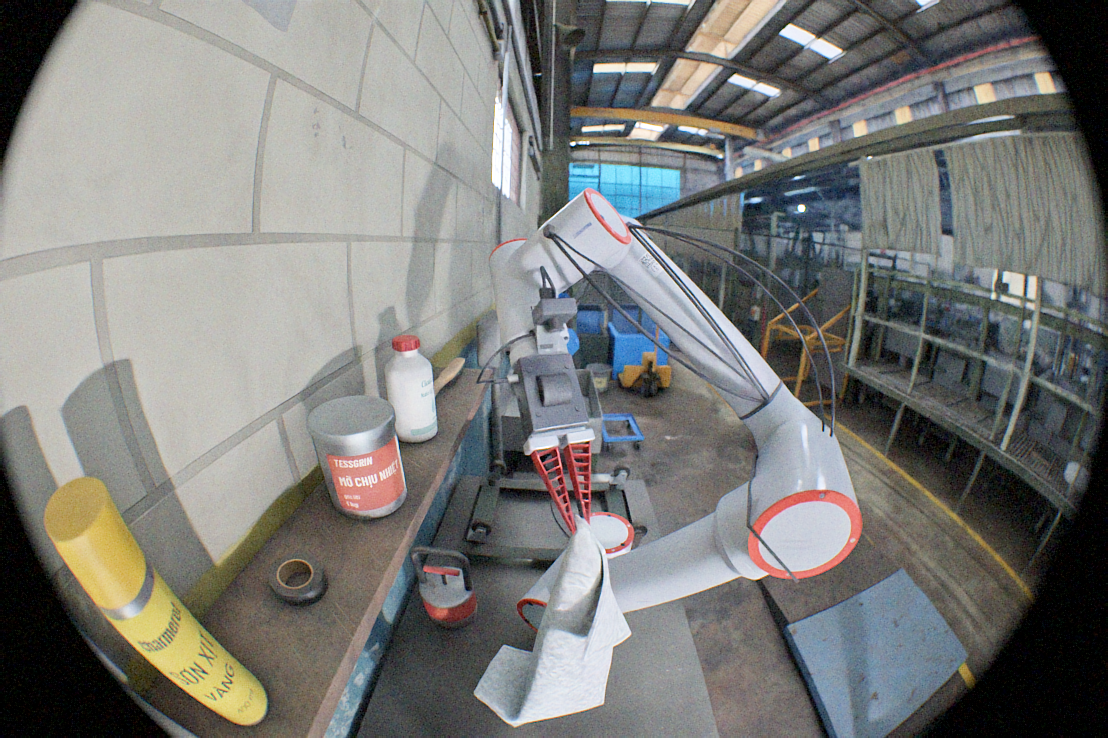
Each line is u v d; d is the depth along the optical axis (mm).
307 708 91
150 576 56
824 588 1005
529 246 411
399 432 524
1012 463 573
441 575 532
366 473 334
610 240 368
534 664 315
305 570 238
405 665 395
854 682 394
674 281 394
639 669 414
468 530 826
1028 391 754
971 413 1254
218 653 70
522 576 679
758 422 388
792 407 373
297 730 64
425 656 428
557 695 298
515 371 394
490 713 318
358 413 368
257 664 108
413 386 512
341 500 331
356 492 330
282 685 101
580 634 305
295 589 198
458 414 646
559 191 5223
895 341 2707
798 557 226
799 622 861
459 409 667
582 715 319
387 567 276
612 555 527
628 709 323
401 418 517
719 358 376
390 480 360
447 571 529
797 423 345
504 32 1321
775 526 240
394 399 513
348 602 218
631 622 536
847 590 918
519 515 903
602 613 287
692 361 440
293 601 190
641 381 3918
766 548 244
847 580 985
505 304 415
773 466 300
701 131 17950
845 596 886
